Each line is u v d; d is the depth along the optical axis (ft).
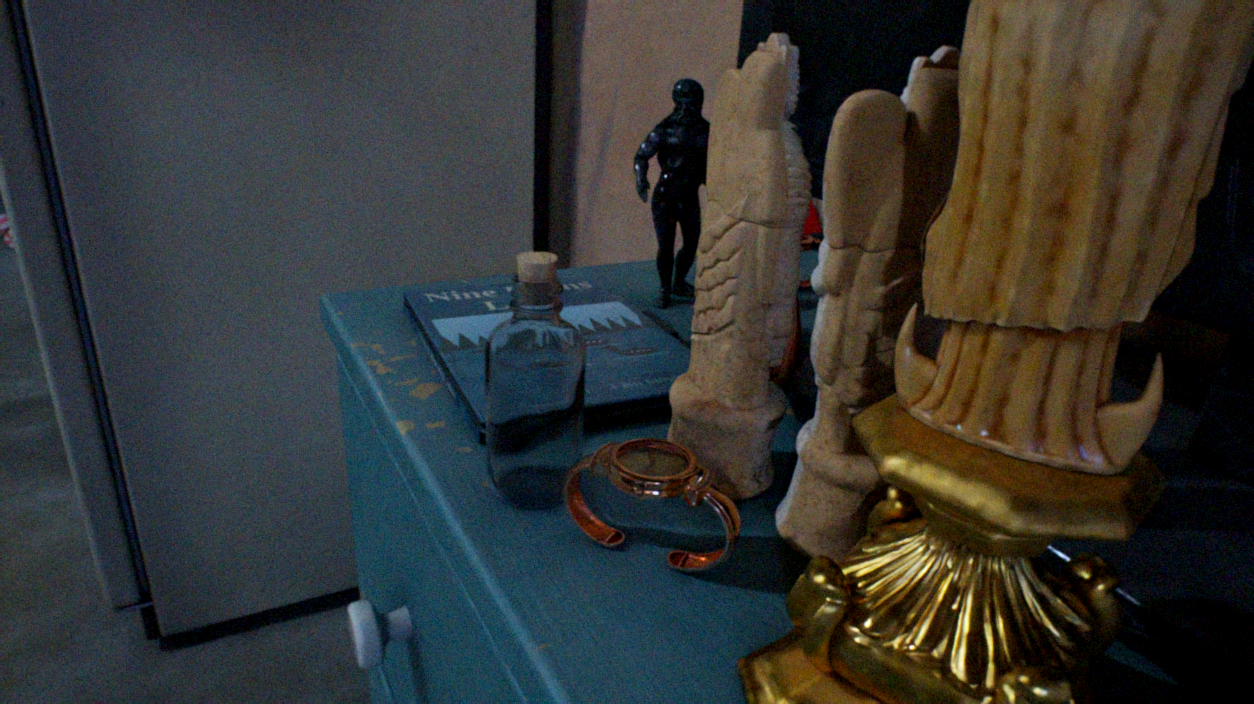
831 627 0.710
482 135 4.016
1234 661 0.788
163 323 3.633
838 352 0.930
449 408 1.332
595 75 3.975
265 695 4.038
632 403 1.307
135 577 4.027
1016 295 0.589
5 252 10.235
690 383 1.135
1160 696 0.830
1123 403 0.605
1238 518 1.022
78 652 4.209
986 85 0.570
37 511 5.303
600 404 1.284
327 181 3.745
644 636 0.873
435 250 4.126
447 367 1.383
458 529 1.036
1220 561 0.933
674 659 0.844
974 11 0.579
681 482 0.916
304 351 3.996
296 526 4.334
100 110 3.215
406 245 4.043
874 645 0.692
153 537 3.979
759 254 0.981
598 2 3.897
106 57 3.158
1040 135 0.546
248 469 4.085
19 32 3.031
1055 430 0.617
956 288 0.623
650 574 0.970
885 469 0.638
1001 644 0.660
